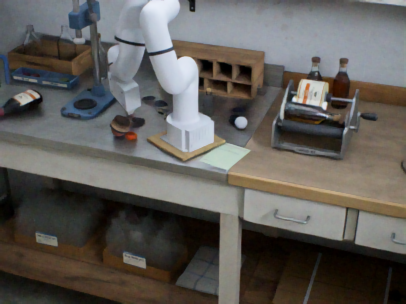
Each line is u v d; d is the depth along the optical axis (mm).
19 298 2839
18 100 2360
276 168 2039
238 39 2560
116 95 2215
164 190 2166
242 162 2070
